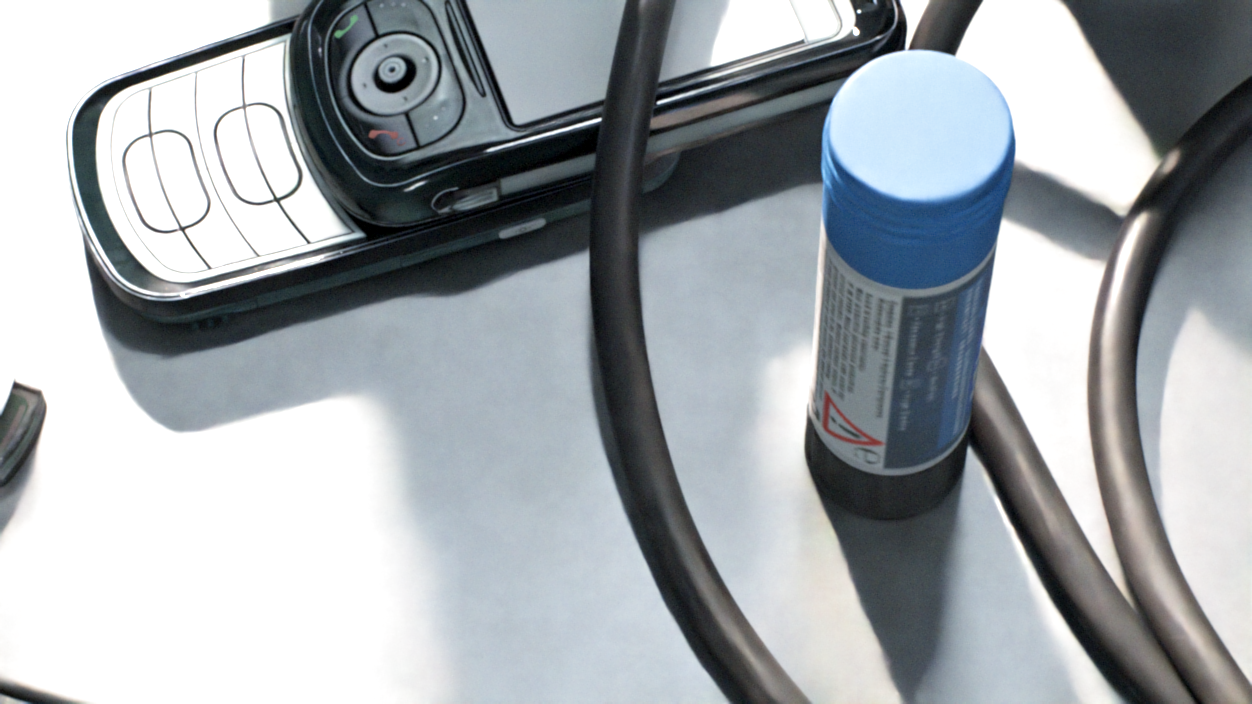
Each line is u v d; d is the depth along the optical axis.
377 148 0.532
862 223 0.447
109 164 0.543
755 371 0.534
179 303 0.530
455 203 0.529
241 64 0.552
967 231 0.447
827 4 0.540
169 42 0.567
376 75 0.539
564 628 0.513
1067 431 0.527
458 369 0.535
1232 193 0.547
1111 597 0.504
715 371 0.534
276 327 0.539
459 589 0.516
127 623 0.515
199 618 0.515
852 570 0.516
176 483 0.526
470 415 0.531
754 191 0.550
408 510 0.523
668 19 0.530
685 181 0.551
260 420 0.531
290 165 0.542
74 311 0.542
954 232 0.446
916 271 0.453
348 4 0.544
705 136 0.538
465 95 0.533
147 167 0.542
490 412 0.531
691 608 0.507
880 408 0.489
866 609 0.513
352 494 0.525
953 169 0.441
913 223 0.441
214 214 0.538
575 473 0.526
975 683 0.507
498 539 0.520
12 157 0.556
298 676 0.510
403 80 0.535
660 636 0.512
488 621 0.514
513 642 0.512
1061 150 0.552
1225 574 0.515
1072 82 0.559
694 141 0.538
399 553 0.520
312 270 0.533
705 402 0.531
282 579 0.518
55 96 0.562
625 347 0.519
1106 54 0.561
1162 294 0.539
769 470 0.525
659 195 0.550
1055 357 0.534
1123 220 0.545
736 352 0.535
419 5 0.542
